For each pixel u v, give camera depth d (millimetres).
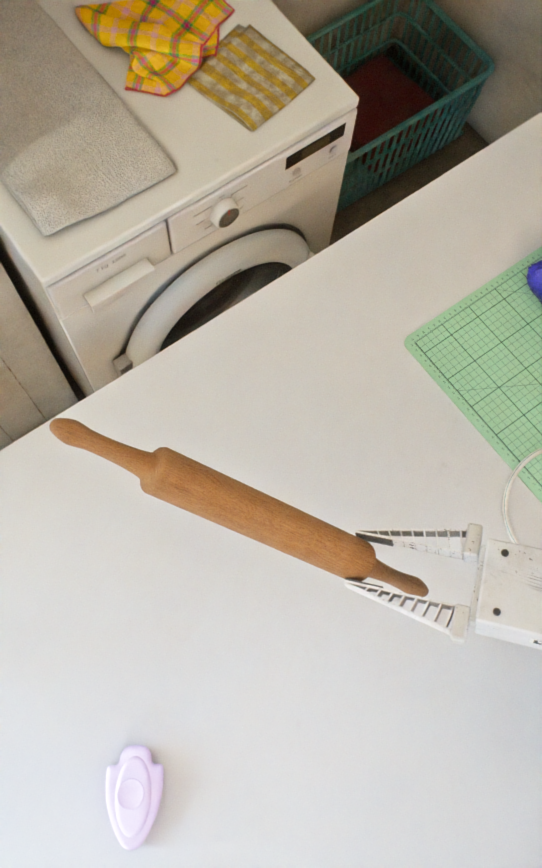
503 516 986
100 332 1338
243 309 1091
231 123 1220
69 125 1186
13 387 1673
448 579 961
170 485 546
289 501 992
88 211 1135
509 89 2087
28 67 1223
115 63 1257
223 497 567
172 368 1056
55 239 1138
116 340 1398
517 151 1197
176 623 935
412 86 2245
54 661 918
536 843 863
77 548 965
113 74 1249
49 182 1140
